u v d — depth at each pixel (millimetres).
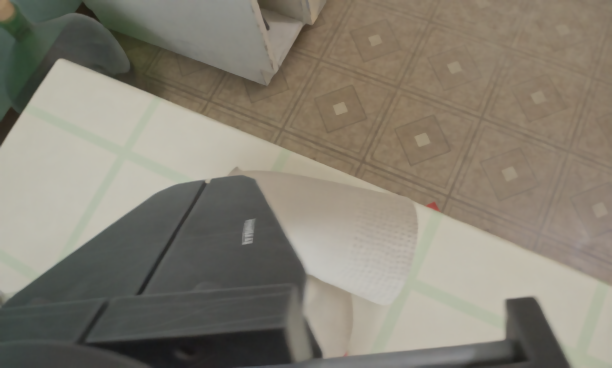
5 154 396
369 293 184
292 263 109
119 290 110
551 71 1171
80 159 385
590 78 1153
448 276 323
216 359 83
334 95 1223
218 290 92
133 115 391
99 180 377
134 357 84
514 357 81
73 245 363
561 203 1072
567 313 306
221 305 87
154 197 156
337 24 1286
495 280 318
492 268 320
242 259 114
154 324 85
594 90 1142
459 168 1126
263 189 169
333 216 173
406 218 180
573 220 1057
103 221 366
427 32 1246
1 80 1152
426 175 1131
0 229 375
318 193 178
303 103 1227
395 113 1187
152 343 82
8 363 65
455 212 1096
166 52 1327
